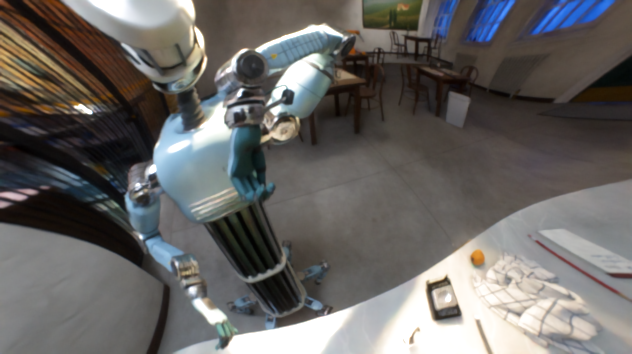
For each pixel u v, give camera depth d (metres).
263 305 1.158
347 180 2.324
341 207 2.070
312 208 2.093
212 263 1.712
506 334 0.456
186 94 0.426
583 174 2.031
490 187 2.010
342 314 0.565
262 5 3.941
